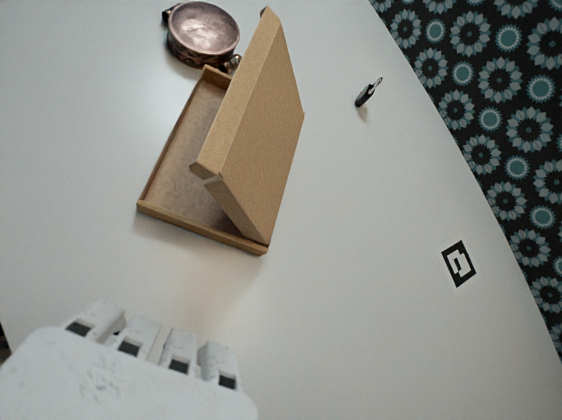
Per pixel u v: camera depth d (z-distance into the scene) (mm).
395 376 442
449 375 478
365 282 470
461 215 597
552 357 590
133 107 416
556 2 426
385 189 540
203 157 256
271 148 369
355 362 426
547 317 602
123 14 452
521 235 605
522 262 618
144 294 355
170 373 104
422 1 608
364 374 425
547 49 463
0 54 365
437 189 592
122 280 350
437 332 493
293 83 416
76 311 323
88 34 421
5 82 359
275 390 376
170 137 405
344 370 416
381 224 514
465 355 501
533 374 553
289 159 437
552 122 496
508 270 607
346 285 456
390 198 538
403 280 497
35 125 360
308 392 390
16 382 76
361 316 450
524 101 523
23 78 369
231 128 280
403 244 519
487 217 628
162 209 363
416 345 471
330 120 540
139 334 132
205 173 265
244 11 546
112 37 434
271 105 353
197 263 388
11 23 381
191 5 457
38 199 339
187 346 143
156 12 476
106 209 366
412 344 469
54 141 364
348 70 599
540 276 594
